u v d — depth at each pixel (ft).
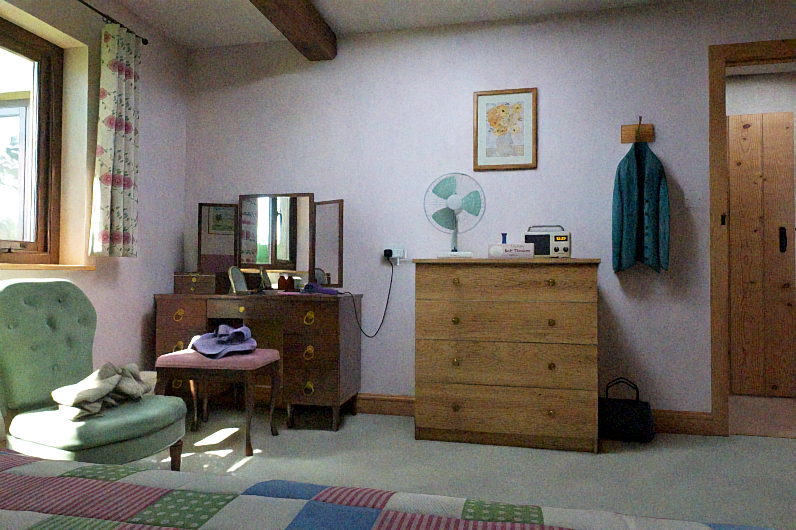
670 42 9.375
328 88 10.744
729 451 8.243
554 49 9.801
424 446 8.382
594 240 9.566
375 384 10.379
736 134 12.265
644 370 9.333
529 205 9.828
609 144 9.552
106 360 9.205
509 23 9.991
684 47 9.323
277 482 2.035
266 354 8.504
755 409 10.877
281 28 9.384
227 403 10.990
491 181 9.990
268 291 9.567
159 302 9.823
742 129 12.237
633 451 8.208
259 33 10.658
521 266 8.337
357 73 10.618
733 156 12.269
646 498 6.474
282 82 10.966
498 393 8.365
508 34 9.990
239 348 8.171
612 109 9.556
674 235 9.282
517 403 8.298
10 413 6.227
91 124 8.879
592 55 9.653
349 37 10.674
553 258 8.200
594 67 9.641
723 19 9.200
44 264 8.555
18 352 6.347
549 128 9.785
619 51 9.555
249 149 11.091
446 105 10.212
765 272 12.049
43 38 8.545
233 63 11.220
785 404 11.326
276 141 10.963
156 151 10.487
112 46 8.637
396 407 10.217
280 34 10.696
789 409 10.899
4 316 6.315
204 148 11.319
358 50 10.626
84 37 8.738
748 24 9.114
